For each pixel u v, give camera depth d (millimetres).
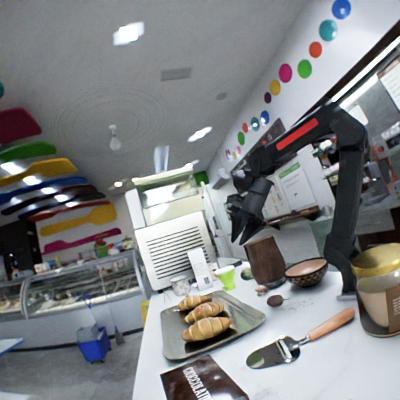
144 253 1101
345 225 357
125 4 1236
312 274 471
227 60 2348
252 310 485
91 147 3320
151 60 2020
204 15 1587
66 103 2128
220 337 416
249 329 387
